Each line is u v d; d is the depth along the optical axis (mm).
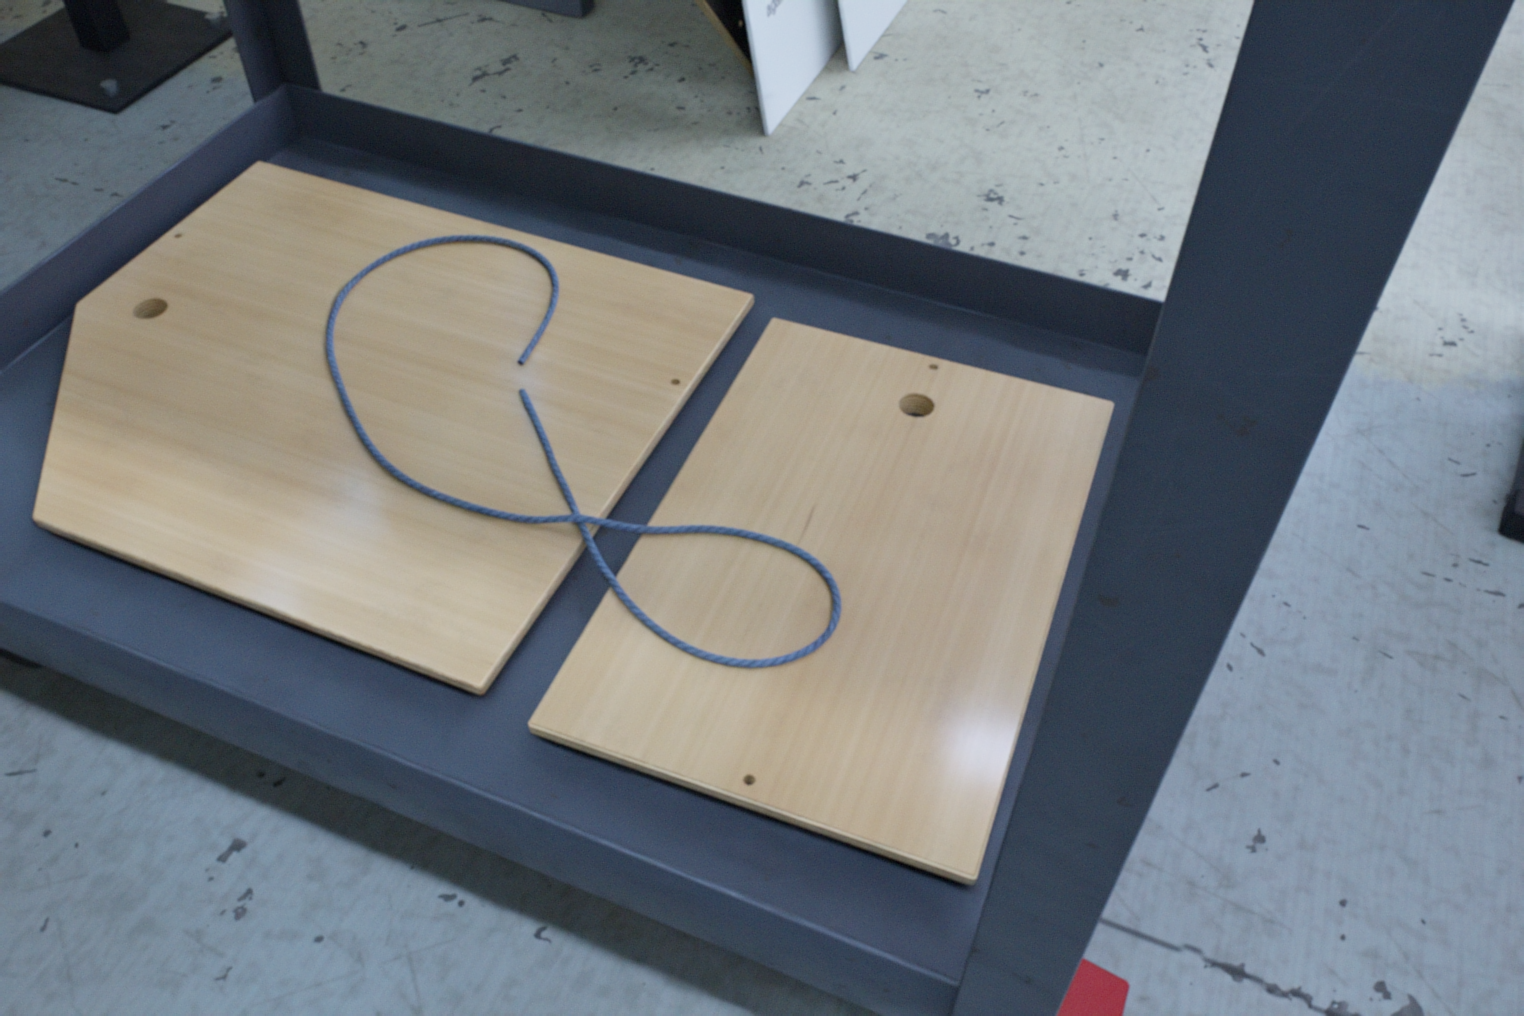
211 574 738
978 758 659
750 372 863
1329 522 990
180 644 726
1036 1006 520
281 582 734
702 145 1348
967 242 1235
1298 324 266
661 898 606
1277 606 932
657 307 909
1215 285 267
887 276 946
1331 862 794
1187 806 820
